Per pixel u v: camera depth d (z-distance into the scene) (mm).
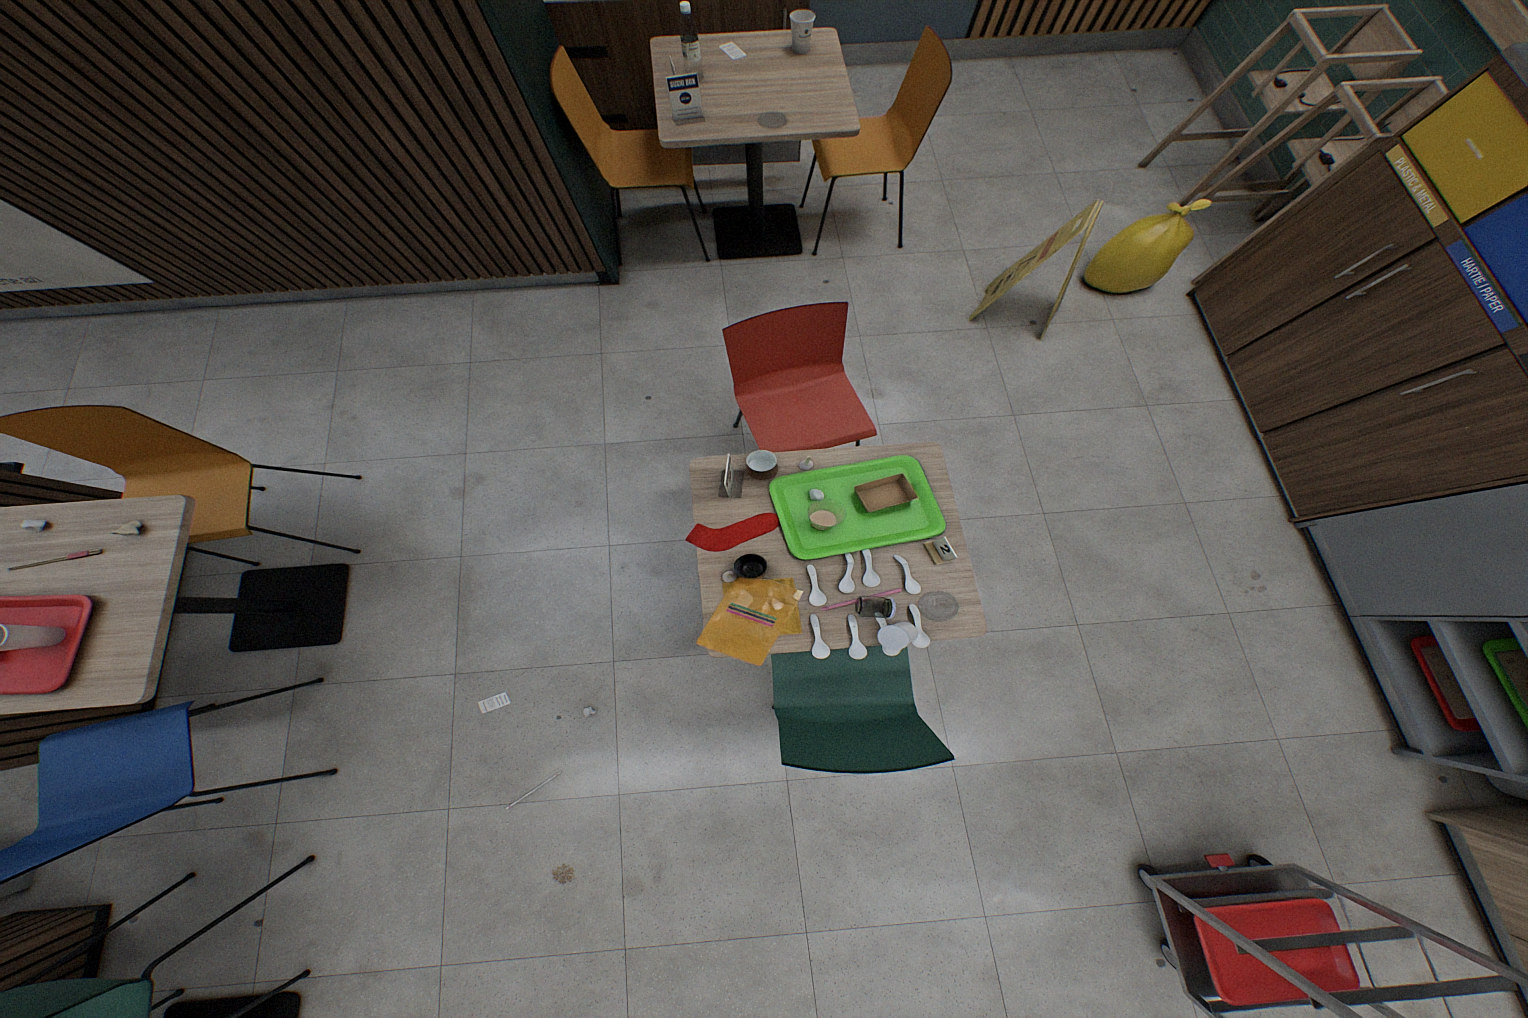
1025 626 1975
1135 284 2337
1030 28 2768
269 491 2146
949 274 2469
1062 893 1715
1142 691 1904
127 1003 1271
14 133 1562
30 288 2180
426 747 1852
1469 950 1212
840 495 1358
